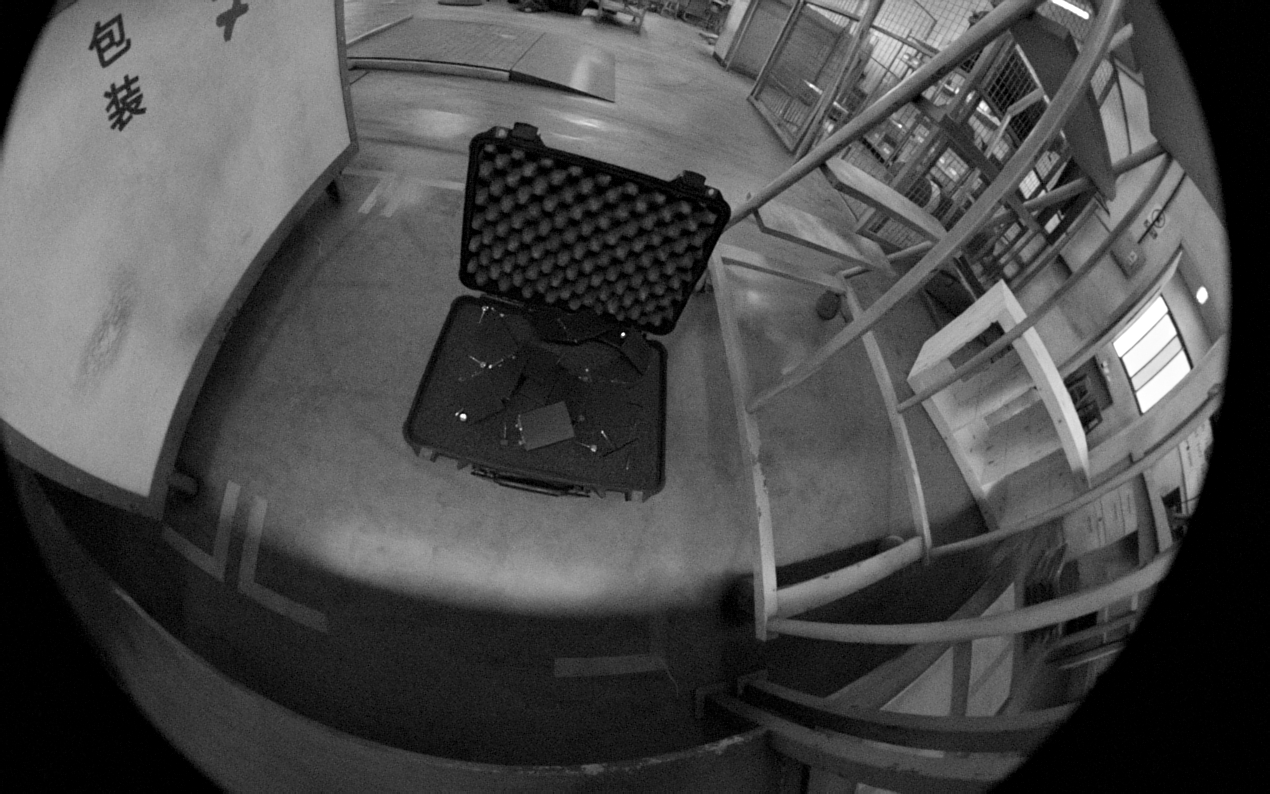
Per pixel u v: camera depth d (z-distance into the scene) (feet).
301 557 1.272
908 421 3.228
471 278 2.300
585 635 1.522
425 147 3.838
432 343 2.437
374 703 0.861
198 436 1.334
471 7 9.724
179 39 0.554
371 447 1.864
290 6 1.207
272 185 1.719
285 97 1.563
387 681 0.997
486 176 1.835
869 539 2.231
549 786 0.518
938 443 3.141
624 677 1.375
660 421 2.131
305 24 1.429
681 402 2.702
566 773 0.584
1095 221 3.385
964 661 0.847
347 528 1.509
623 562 1.869
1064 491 1.546
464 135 4.184
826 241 2.686
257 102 1.320
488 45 6.283
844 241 2.821
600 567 1.820
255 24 1.012
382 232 2.904
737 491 2.338
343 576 1.320
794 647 1.586
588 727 1.105
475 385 1.919
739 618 1.637
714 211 1.974
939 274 6.479
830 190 6.039
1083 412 5.581
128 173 0.544
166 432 0.865
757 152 6.559
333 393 1.969
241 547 1.102
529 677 1.274
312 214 2.783
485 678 1.205
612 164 1.800
